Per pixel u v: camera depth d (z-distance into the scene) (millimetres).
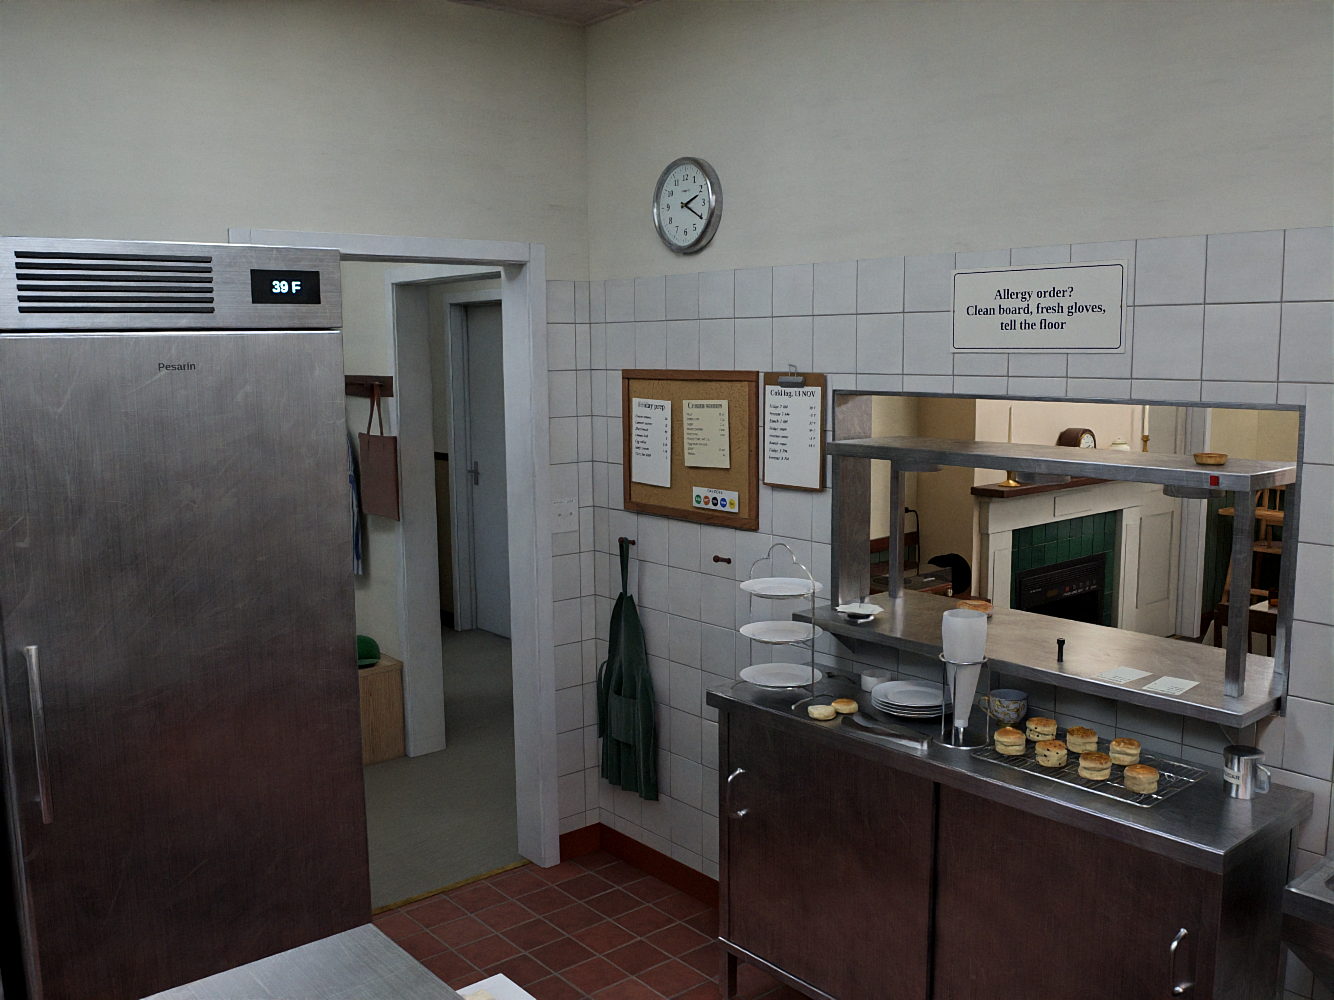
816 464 3199
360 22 3328
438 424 7438
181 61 3023
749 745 2996
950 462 2771
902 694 2871
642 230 3697
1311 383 2213
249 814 2483
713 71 3383
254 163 3175
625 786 3956
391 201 3447
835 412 3152
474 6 3556
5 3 2744
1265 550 6896
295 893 2568
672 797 3854
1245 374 2307
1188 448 6965
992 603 5032
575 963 3408
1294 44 2169
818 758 2811
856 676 3145
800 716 2812
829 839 2808
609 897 3823
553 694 3988
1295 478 2373
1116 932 2259
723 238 3419
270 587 2467
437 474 7508
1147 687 2389
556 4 3583
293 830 2551
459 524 7379
